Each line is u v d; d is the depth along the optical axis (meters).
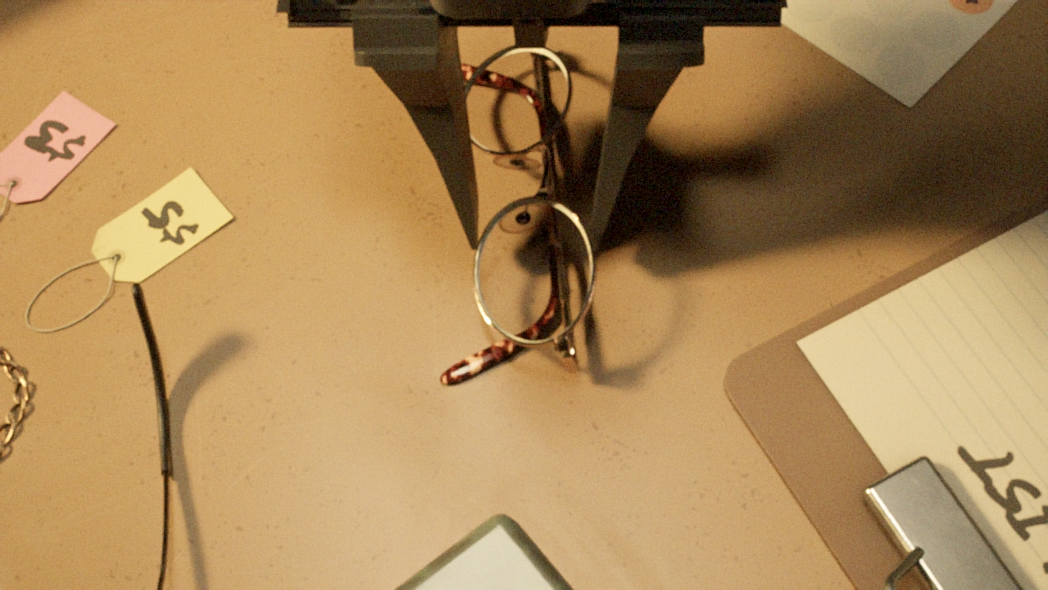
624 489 0.509
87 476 0.522
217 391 0.535
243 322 0.549
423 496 0.512
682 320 0.540
